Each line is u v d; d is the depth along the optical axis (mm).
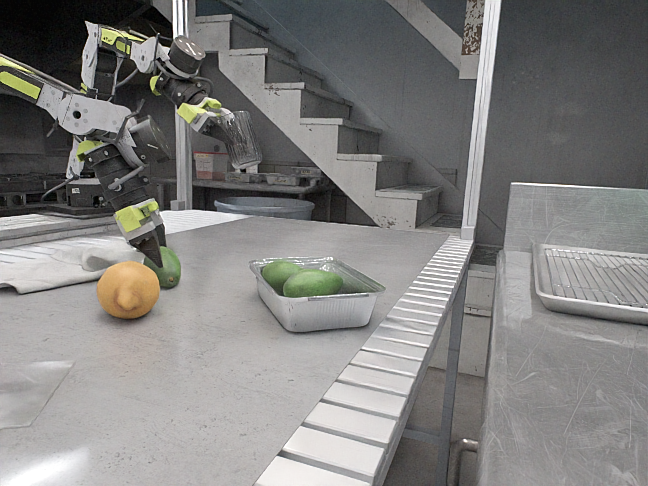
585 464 310
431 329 611
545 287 752
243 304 677
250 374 463
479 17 2171
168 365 475
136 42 989
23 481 305
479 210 3127
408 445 1811
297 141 2604
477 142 1326
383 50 3221
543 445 329
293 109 2581
